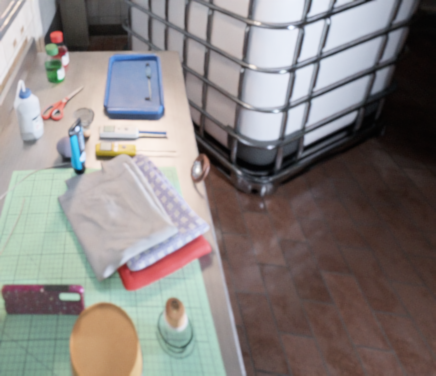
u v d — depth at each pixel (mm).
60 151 1117
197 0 1908
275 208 2005
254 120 1901
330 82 1953
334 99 2037
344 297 1674
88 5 3581
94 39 3663
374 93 2191
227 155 2143
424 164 2206
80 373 685
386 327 1593
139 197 964
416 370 1493
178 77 1451
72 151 1040
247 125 1938
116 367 688
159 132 1183
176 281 834
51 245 917
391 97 2669
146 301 807
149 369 722
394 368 1496
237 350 740
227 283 1723
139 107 1269
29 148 1191
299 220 1948
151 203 943
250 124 1923
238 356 733
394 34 2029
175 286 826
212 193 2092
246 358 1518
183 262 847
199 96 2185
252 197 2061
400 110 2562
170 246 861
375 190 2078
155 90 1385
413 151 2282
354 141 2357
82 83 1465
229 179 2148
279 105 1843
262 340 1560
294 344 1549
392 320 1611
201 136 2268
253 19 1693
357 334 1574
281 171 2042
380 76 2148
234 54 1849
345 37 1848
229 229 1920
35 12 1812
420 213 1970
